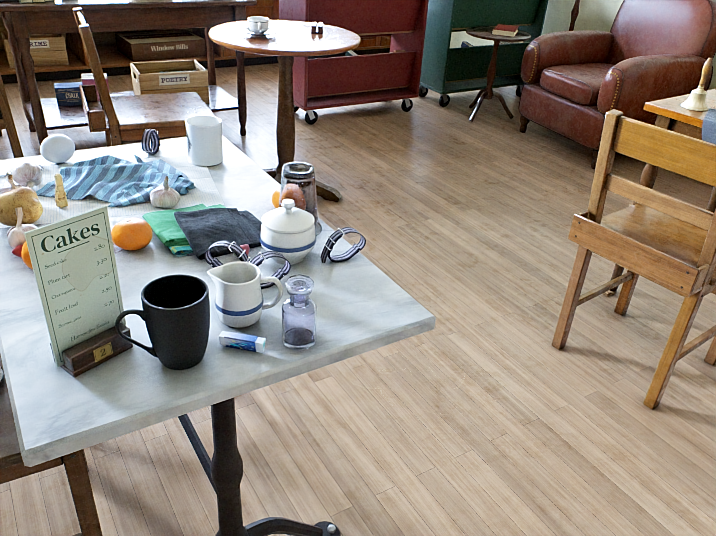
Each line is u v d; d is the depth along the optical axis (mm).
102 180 1354
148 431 1710
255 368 865
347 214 2930
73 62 4623
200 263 1094
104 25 3104
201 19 3331
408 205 3054
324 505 1538
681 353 1852
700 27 3505
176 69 3749
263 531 1308
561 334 2099
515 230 2889
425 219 2933
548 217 3030
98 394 804
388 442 1727
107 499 1517
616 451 1749
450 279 2484
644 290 2499
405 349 2084
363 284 1067
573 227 1857
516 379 1987
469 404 1876
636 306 2395
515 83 4728
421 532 1489
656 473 1689
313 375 1946
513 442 1754
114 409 783
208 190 1354
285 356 891
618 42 3966
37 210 1160
